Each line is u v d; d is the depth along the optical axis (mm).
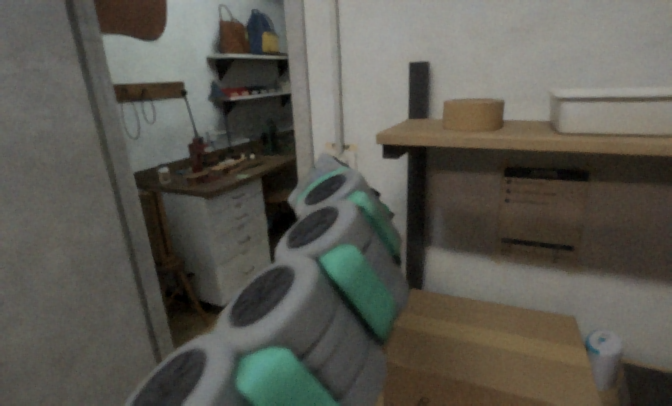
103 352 1482
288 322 217
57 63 1230
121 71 2281
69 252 1328
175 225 2374
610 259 785
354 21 855
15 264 1189
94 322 1436
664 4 628
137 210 1596
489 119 618
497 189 838
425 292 852
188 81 2746
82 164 1333
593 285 815
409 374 645
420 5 787
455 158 856
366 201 334
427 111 823
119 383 1559
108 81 1429
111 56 2217
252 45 3195
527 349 667
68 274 1333
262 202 2705
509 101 772
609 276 796
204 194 2161
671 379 629
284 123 3932
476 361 646
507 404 590
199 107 2865
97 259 1419
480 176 844
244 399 206
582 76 707
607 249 781
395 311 294
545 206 805
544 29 709
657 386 617
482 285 925
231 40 2866
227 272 2436
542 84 738
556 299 859
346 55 888
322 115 965
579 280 824
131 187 1560
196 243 2342
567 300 849
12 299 1192
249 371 206
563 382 595
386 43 840
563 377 605
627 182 729
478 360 648
